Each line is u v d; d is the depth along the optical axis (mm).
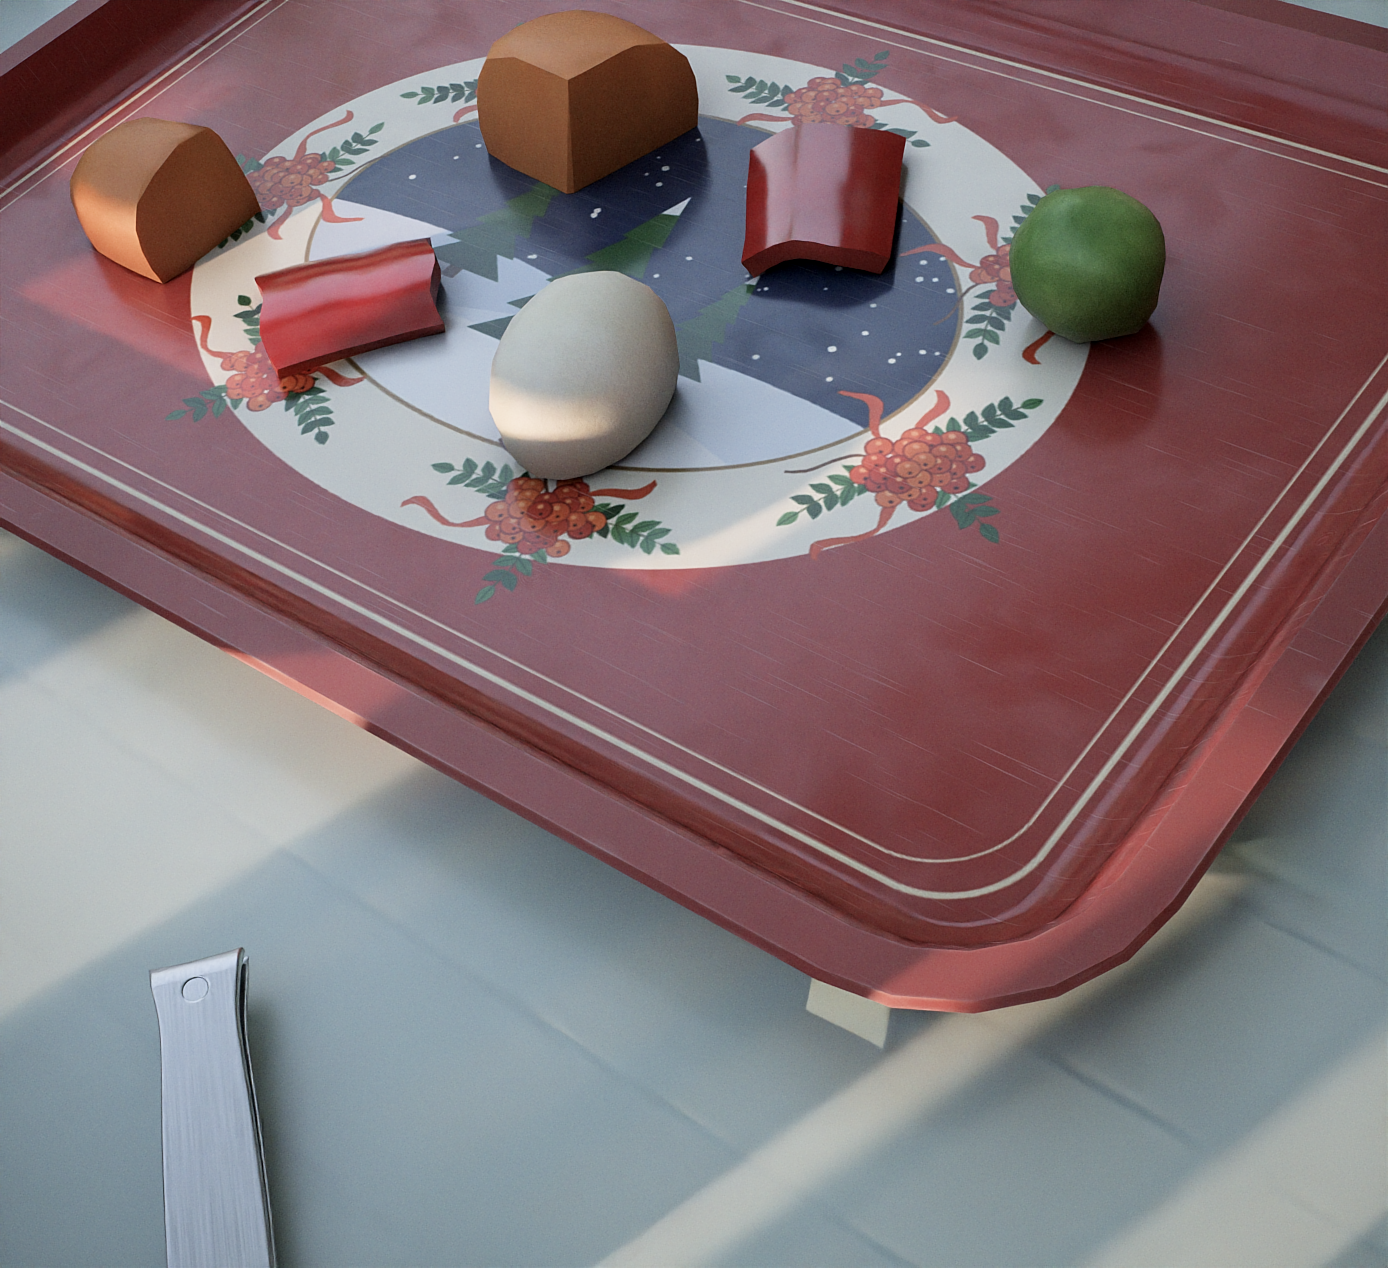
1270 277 477
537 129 532
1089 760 394
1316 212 490
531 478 467
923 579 431
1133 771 391
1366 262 476
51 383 515
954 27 559
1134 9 532
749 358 483
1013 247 466
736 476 458
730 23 577
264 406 497
